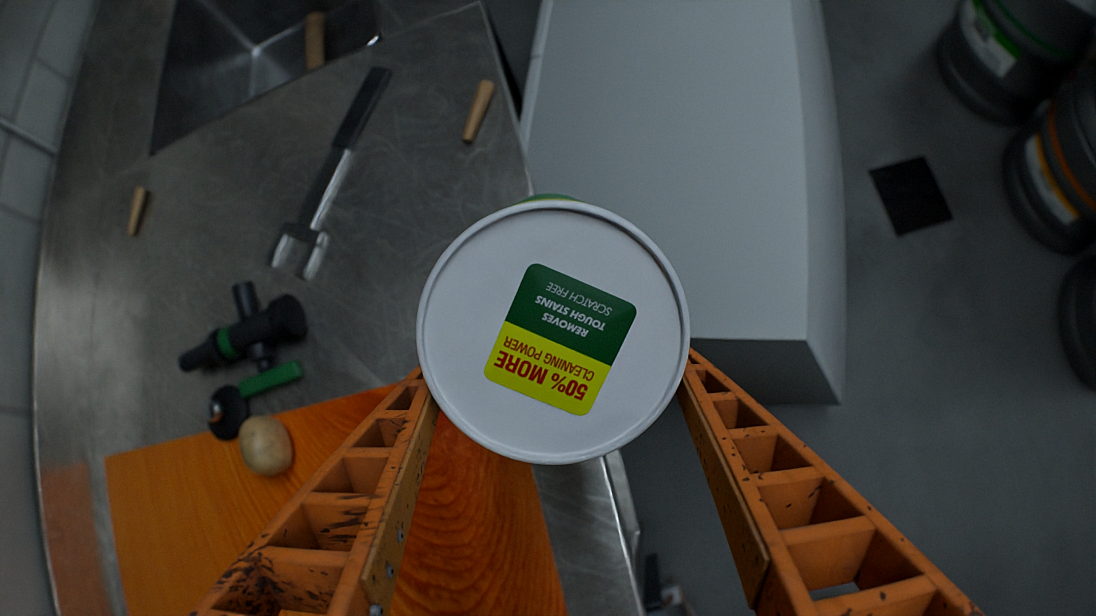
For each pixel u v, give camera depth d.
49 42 0.489
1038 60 0.921
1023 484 0.988
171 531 0.425
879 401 1.129
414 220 0.447
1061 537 0.921
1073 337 0.987
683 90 0.551
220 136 0.527
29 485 0.378
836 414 1.145
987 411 1.056
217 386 0.450
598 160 0.591
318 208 0.464
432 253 0.436
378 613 0.080
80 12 0.545
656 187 0.541
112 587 0.423
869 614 0.063
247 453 0.374
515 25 1.584
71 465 0.430
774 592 0.073
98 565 0.417
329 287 0.448
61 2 0.506
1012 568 0.942
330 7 0.809
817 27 0.953
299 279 0.457
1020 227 1.131
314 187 0.471
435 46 0.491
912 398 1.111
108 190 0.558
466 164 0.450
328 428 0.416
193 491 0.429
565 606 0.350
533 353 0.130
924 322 1.144
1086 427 0.968
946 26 1.245
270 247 0.465
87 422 0.469
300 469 0.413
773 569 0.075
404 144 0.468
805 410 1.163
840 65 1.343
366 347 0.428
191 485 0.431
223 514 0.418
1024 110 1.107
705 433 0.113
